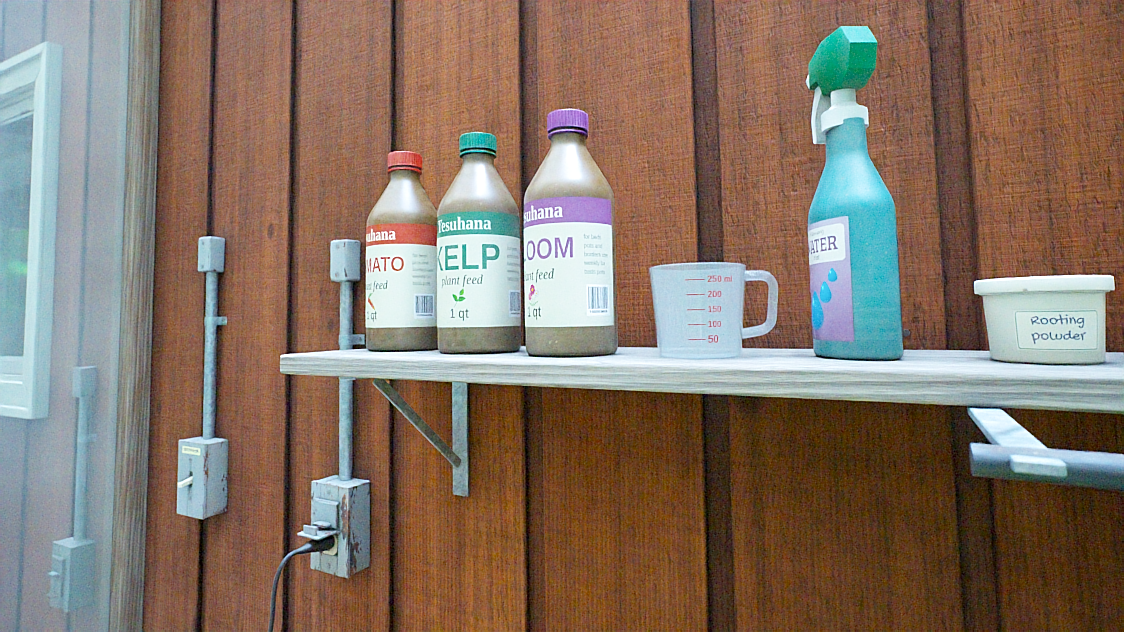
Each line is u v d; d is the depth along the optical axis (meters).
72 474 1.246
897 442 0.541
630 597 0.654
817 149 0.586
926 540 0.527
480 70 0.788
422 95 0.834
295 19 0.992
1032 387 0.330
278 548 0.930
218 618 0.991
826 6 0.589
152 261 1.134
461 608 0.761
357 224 0.884
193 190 1.090
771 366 0.400
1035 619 0.489
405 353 0.622
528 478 0.735
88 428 1.206
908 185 0.547
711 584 0.623
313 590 0.890
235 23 1.053
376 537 0.836
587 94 0.710
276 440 0.945
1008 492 0.501
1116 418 0.471
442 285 0.600
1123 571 0.465
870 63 0.446
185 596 1.038
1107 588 0.469
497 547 0.740
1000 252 0.512
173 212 1.118
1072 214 0.490
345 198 0.899
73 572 1.152
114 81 1.243
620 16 0.695
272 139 0.988
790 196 0.596
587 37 0.714
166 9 1.164
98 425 1.204
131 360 1.095
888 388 0.364
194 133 1.098
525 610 0.717
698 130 0.656
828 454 0.568
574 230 0.523
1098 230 0.482
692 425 0.631
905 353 0.494
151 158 1.141
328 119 0.926
